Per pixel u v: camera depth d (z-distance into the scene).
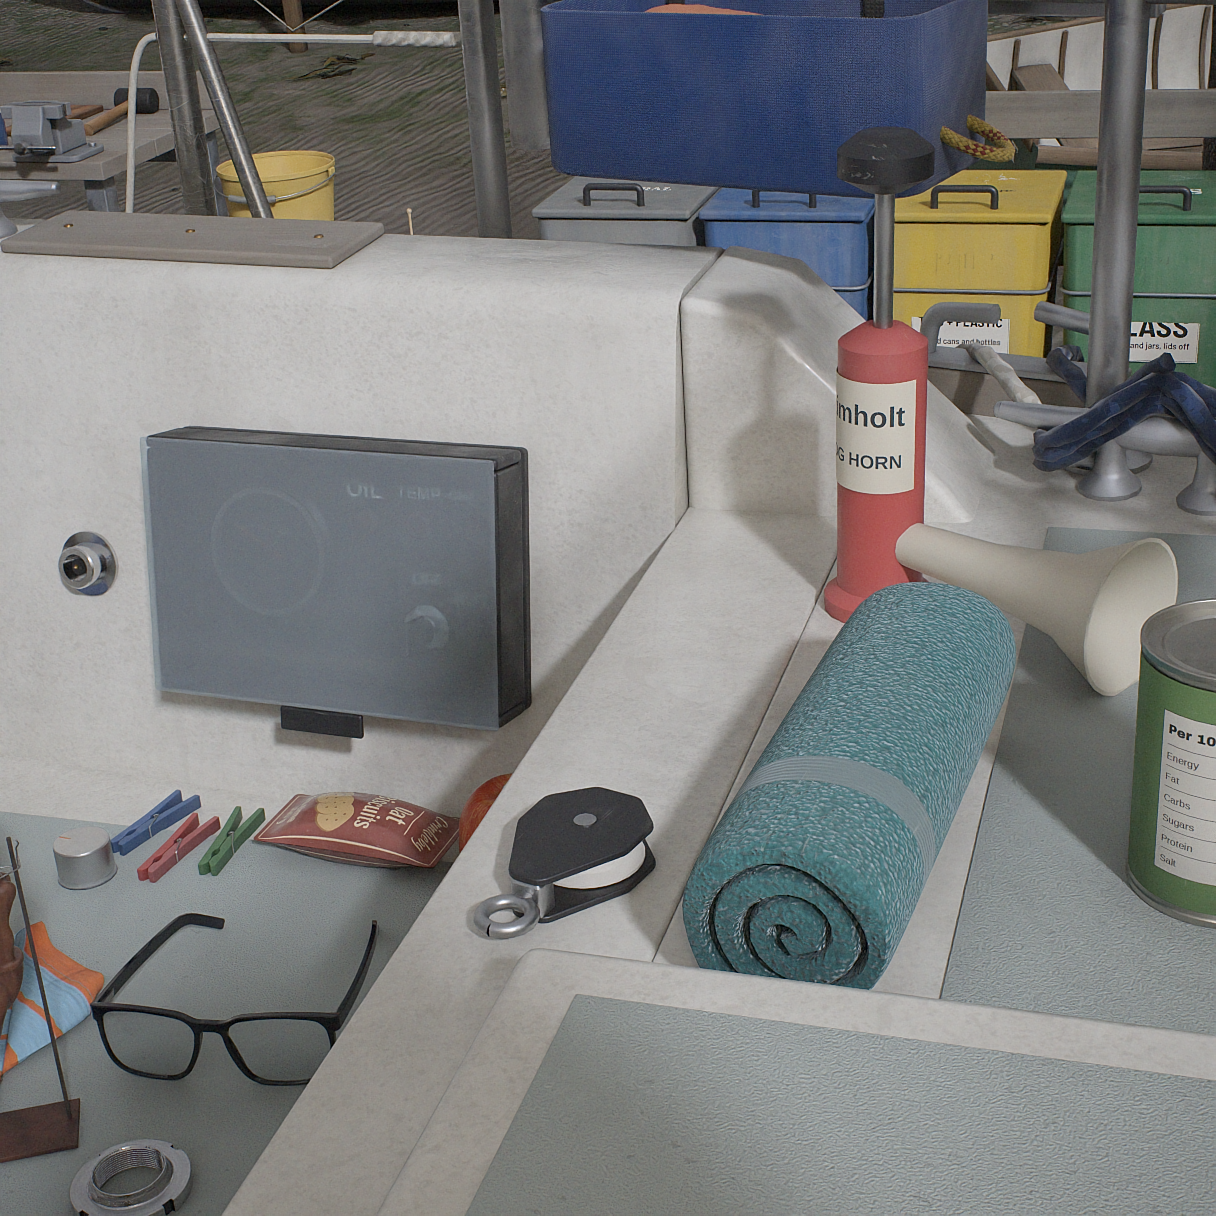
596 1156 0.595
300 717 1.238
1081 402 1.270
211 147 4.715
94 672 1.362
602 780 0.898
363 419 1.235
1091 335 1.187
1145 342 3.879
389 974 0.769
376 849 1.216
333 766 1.305
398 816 1.229
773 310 1.147
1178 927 0.764
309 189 4.338
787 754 0.754
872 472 0.994
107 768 1.378
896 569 1.018
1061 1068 0.619
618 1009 0.661
